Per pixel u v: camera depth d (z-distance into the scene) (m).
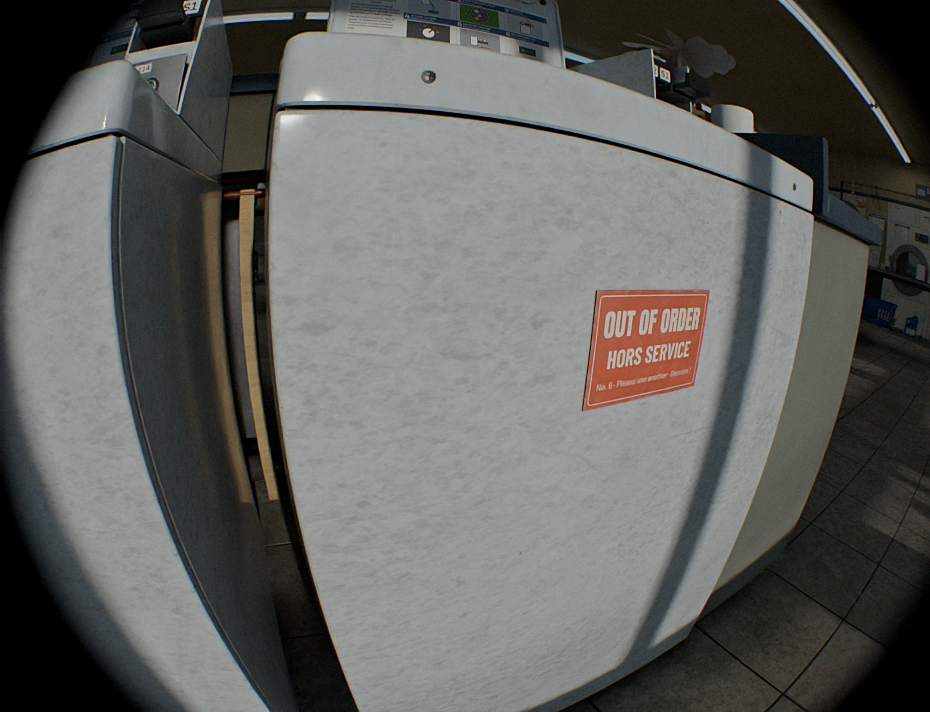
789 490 0.827
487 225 0.290
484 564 0.382
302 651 0.712
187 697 0.285
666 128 0.334
